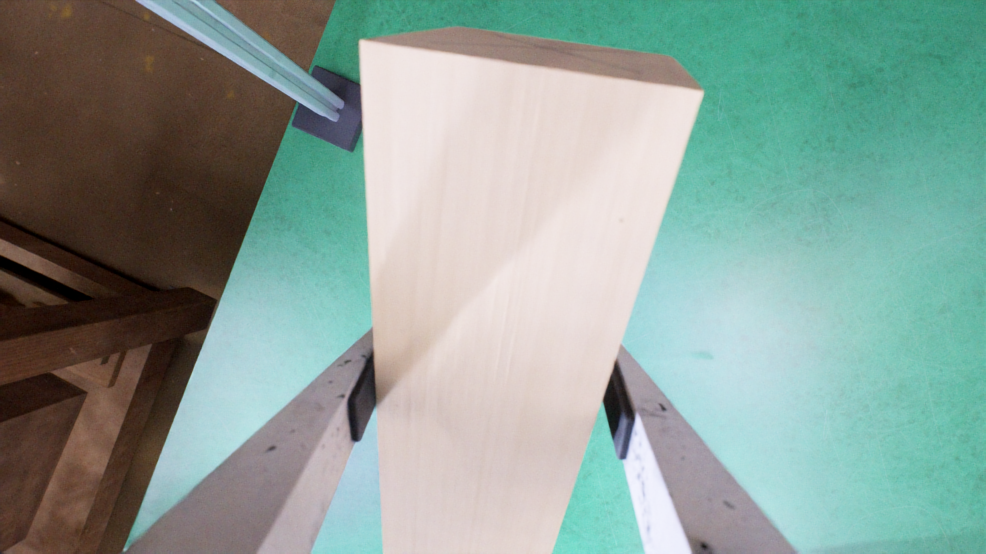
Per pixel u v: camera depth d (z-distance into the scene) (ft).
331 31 1.401
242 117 3.917
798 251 1.362
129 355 3.545
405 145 0.246
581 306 0.270
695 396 1.413
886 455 1.390
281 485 0.240
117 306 3.200
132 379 3.558
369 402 0.349
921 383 1.368
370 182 0.263
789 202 1.354
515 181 0.241
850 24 1.308
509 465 0.359
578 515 1.464
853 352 1.373
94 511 3.806
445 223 0.264
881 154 1.328
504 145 0.233
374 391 0.361
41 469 3.517
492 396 0.325
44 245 3.816
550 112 0.220
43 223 4.102
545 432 0.331
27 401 3.240
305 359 1.483
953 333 1.352
